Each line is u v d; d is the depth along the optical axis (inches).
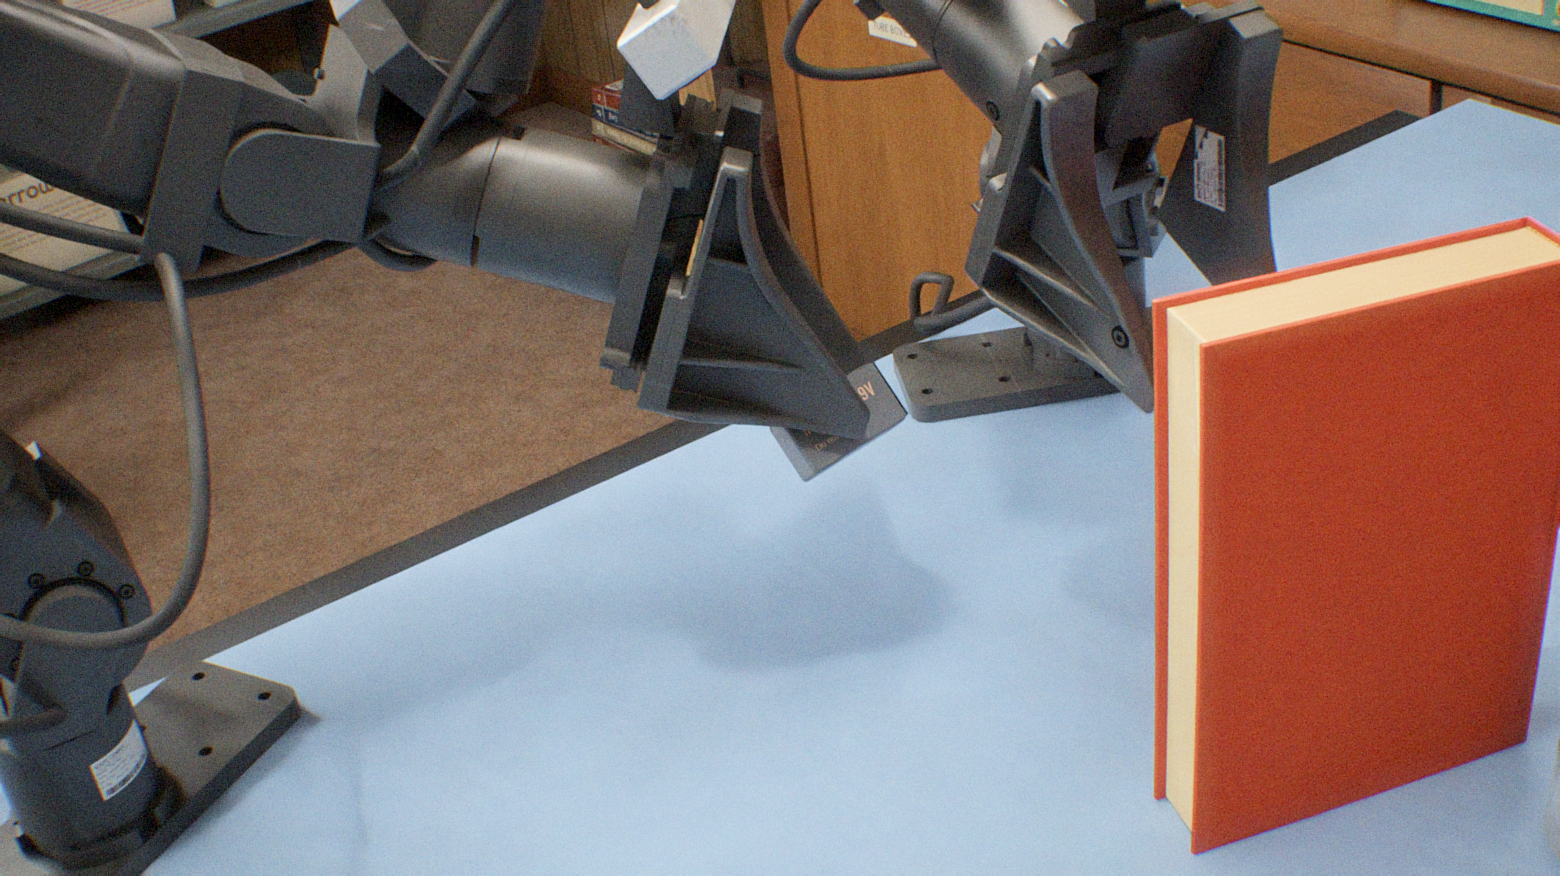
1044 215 24.63
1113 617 29.18
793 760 26.94
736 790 26.47
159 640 88.03
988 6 25.32
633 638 30.16
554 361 110.90
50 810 25.04
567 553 32.71
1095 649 28.49
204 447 21.59
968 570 30.85
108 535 24.75
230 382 113.54
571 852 25.60
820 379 25.96
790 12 91.72
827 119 92.83
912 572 30.99
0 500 22.82
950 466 33.92
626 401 105.17
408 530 95.04
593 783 26.93
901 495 33.22
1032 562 30.84
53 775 24.75
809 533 32.43
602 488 34.61
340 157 23.35
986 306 35.10
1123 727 26.72
